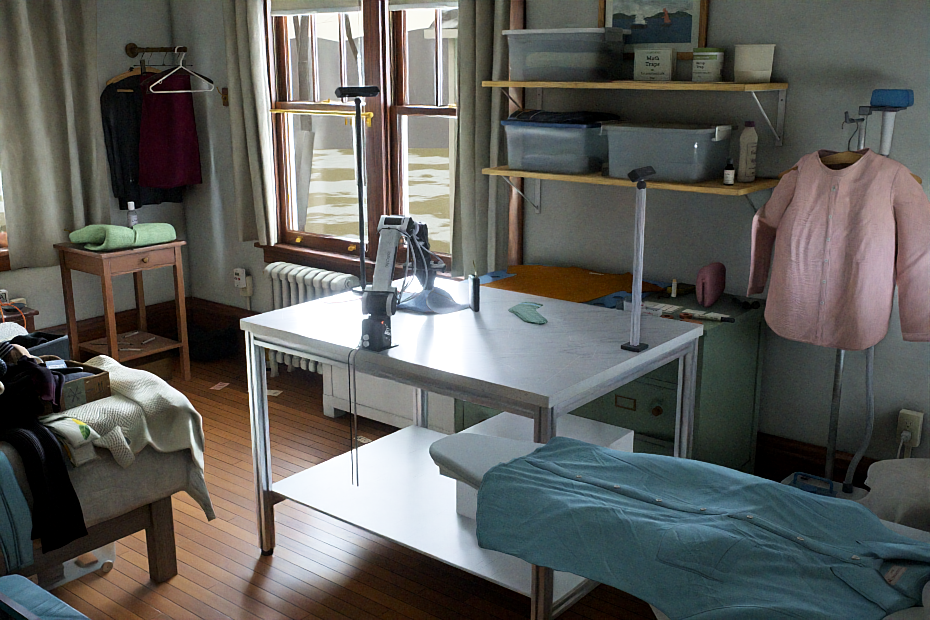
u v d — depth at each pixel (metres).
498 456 1.924
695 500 1.713
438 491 3.325
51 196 4.973
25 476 2.730
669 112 3.733
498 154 4.051
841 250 3.089
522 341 2.917
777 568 1.464
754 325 3.559
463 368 2.661
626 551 1.538
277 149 5.243
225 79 5.354
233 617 2.997
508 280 3.877
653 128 3.390
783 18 3.393
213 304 5.818
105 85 5.309
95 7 4.996
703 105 3.641
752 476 1.777
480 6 3.938
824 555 1.518
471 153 4.119
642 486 1.777
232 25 4.952
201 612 3.025
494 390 2.548
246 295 5.550
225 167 5.506
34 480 2.709
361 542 3.463
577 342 2.905
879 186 2.986
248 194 5.218
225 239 5.637
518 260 4.306
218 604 3.069
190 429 3.089
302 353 3.024
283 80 5.174
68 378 3.000
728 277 3.714
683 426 3.157
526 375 2.601
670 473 1.801
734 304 3.529
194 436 3.156
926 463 2.945
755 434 3.718
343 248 5.071
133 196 5.430
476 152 4.095
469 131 4.094
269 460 3.302
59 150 5.066
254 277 5.537
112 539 3.045
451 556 2.888
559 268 4.094
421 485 3.373
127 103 5.314
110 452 2.930
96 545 3.004
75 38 5.011
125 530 3.077
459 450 1.954
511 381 2.552
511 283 3.820
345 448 4.307
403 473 3.472
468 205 4.167
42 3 4.855
